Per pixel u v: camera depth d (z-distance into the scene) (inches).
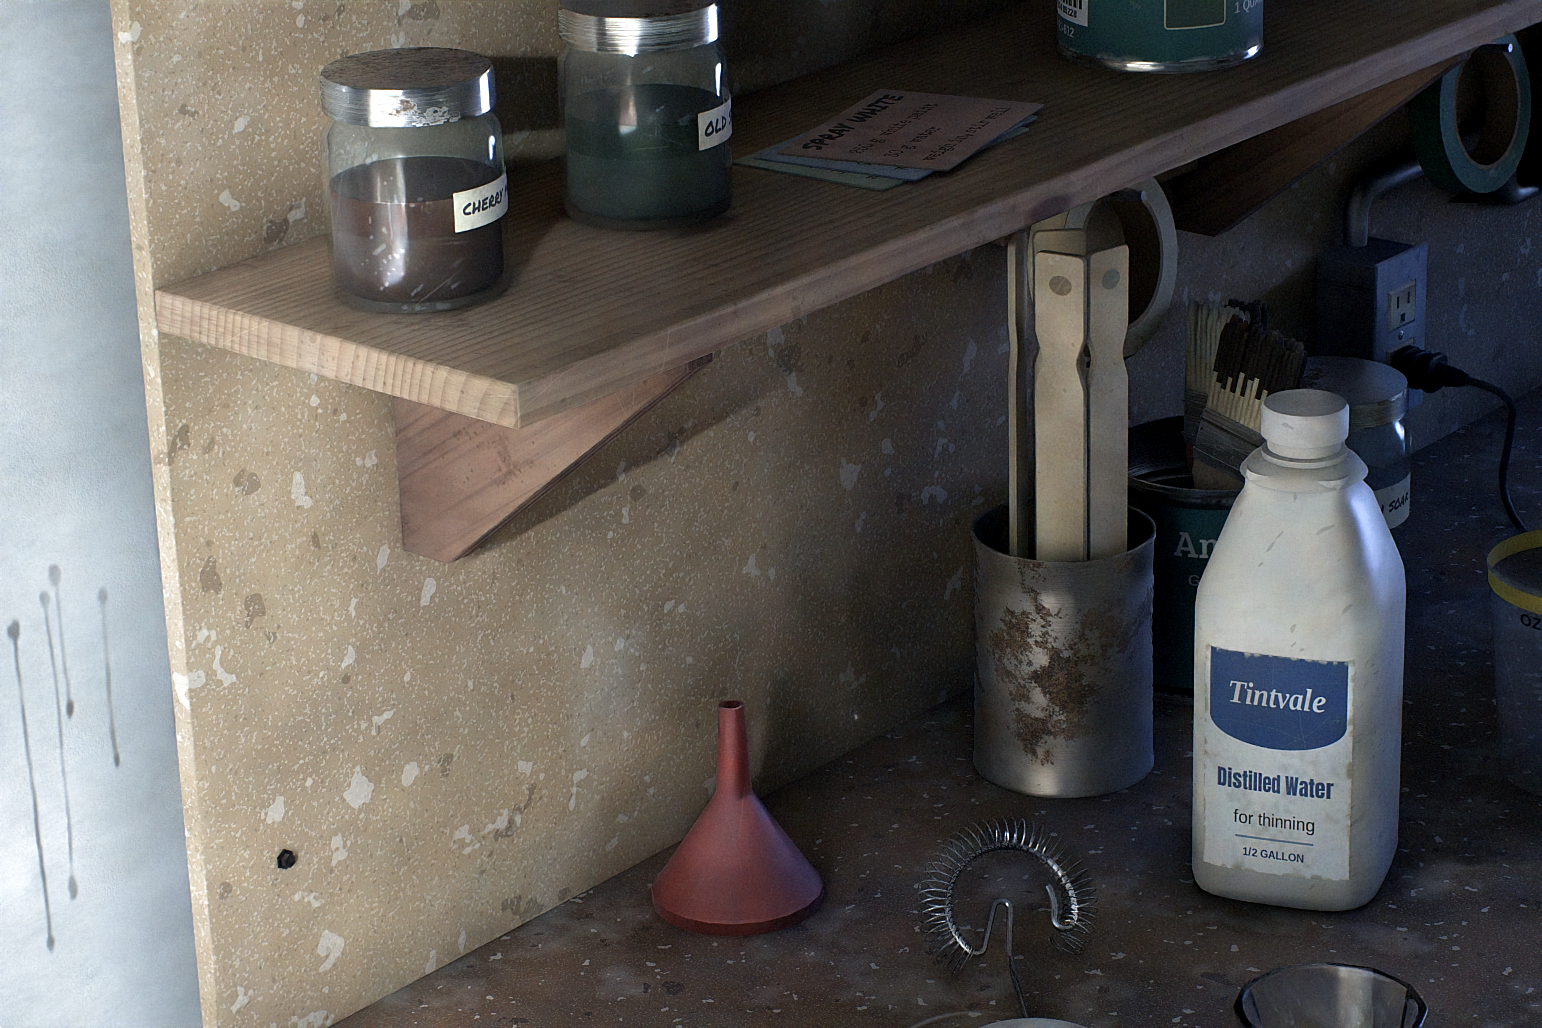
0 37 67.03
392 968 77.12
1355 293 97.75
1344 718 77.60
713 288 67.62
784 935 79.17
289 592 72.67
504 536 76.94
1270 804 78.69
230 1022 73.91
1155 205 87.92
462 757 77.39
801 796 85.29
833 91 79.63
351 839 75.41
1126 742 84.91
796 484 83.80
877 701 87.78
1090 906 77.80
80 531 70.85
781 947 78.69
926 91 79.43
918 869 81.80
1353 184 98.40
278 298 67.77
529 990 77.27
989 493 89.41
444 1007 76.71
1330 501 77.02
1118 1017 75.58
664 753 82.29
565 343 65.05
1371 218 99.87
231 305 67.47
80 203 69.20
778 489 83.36
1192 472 88.66
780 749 85.38
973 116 76.85
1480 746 86.74
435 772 76.87
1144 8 79.79
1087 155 74.73
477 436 72.44
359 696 74.73
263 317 66.82
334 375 65.95
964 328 87.29
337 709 74.34
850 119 76.89
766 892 79.39
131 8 66.71
